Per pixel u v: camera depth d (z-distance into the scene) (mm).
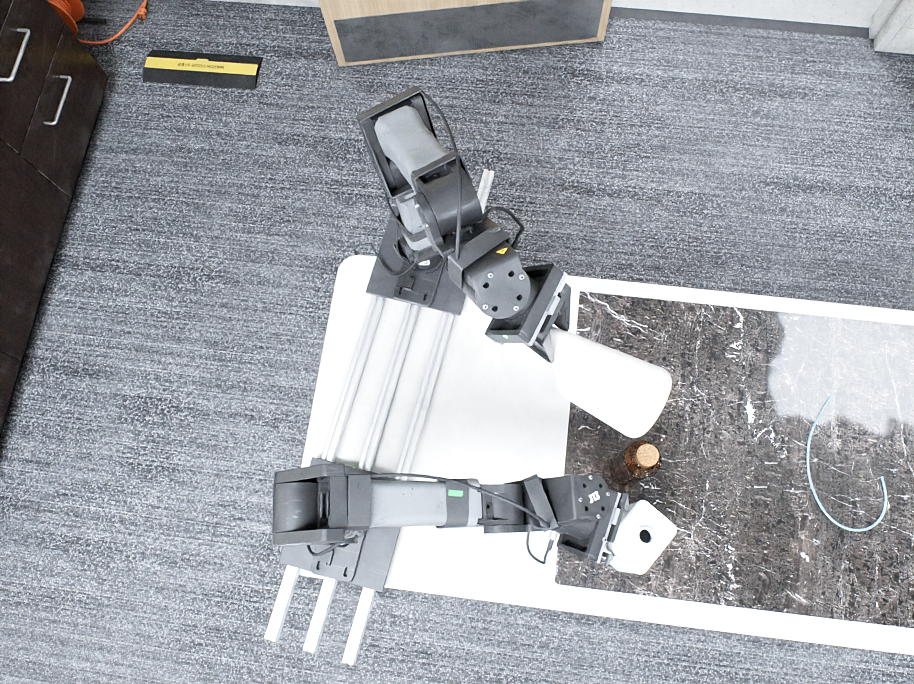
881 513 1212
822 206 2173
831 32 2346
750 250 2143
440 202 737
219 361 2114
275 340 2125
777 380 1285
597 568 1207
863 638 1159
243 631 1898
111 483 2025
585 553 966
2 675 1890
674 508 1230
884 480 1227
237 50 2426
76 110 2183
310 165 2287
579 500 869
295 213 2241
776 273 2119
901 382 1274
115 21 2485
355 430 1292
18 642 1912
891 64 2305
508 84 2342
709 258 2141
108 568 1958
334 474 798
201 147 2324
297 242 2213
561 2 2175
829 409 1266
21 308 2038
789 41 2345
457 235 710
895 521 1207
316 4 2456
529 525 904
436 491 853
